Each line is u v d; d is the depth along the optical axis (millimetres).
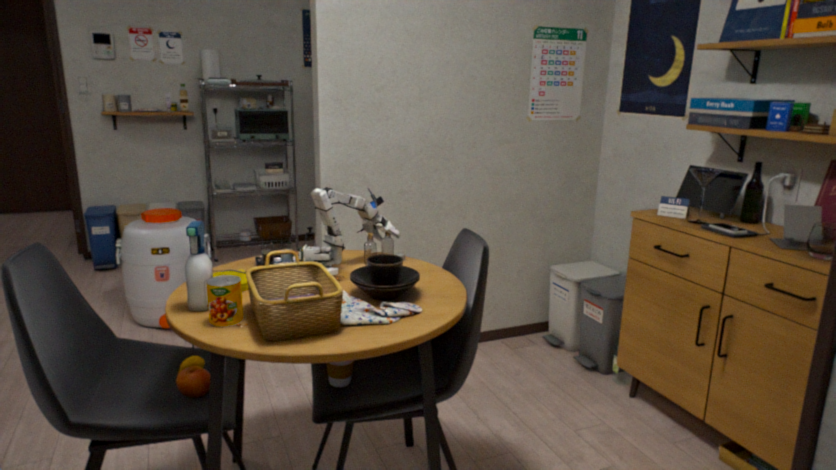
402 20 2458
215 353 1366
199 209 4123
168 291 3021
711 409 2076
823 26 1790
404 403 1516
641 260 2323
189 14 4098
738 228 2015
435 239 2768
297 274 1545
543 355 2883
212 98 4275
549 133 2874
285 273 1533
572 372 2722
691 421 2354
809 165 2056
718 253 1994
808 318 1733
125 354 1746
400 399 1525
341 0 2344
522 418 2342
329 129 2448
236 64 4289
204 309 1470
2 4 5099
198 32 4146
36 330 1459
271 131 4182
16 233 4849
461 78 2624
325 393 1613
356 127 2490
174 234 3000
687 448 2181
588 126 2953
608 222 3009
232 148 4416
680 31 2507
